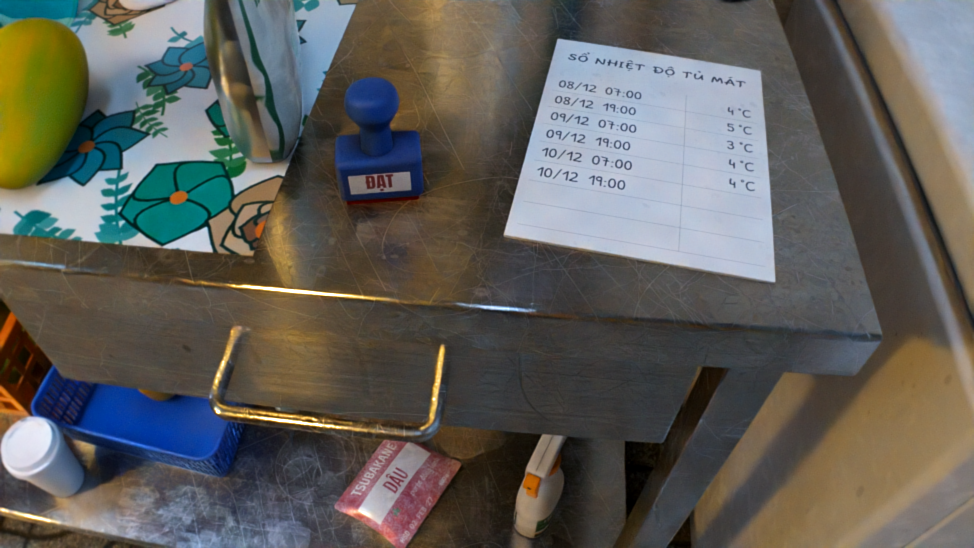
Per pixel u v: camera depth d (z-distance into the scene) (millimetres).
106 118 460
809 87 744
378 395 463
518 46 518
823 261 391
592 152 441
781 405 756
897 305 528
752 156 443
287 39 397
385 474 969
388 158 388
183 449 1010
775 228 407
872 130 593
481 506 975
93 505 948
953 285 471
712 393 478
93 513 940
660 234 398
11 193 413
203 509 956
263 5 361
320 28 530
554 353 391
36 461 855
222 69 365
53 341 457
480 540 943
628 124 459
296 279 376
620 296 373
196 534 932
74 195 413
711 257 388
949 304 464
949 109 490
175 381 480
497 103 474
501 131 456
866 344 361
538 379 429
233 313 391
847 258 393
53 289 393
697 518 1040
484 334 383
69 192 414
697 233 399
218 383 439
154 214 403
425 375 438
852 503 564
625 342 377
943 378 454
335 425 423
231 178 423
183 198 412
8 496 945
